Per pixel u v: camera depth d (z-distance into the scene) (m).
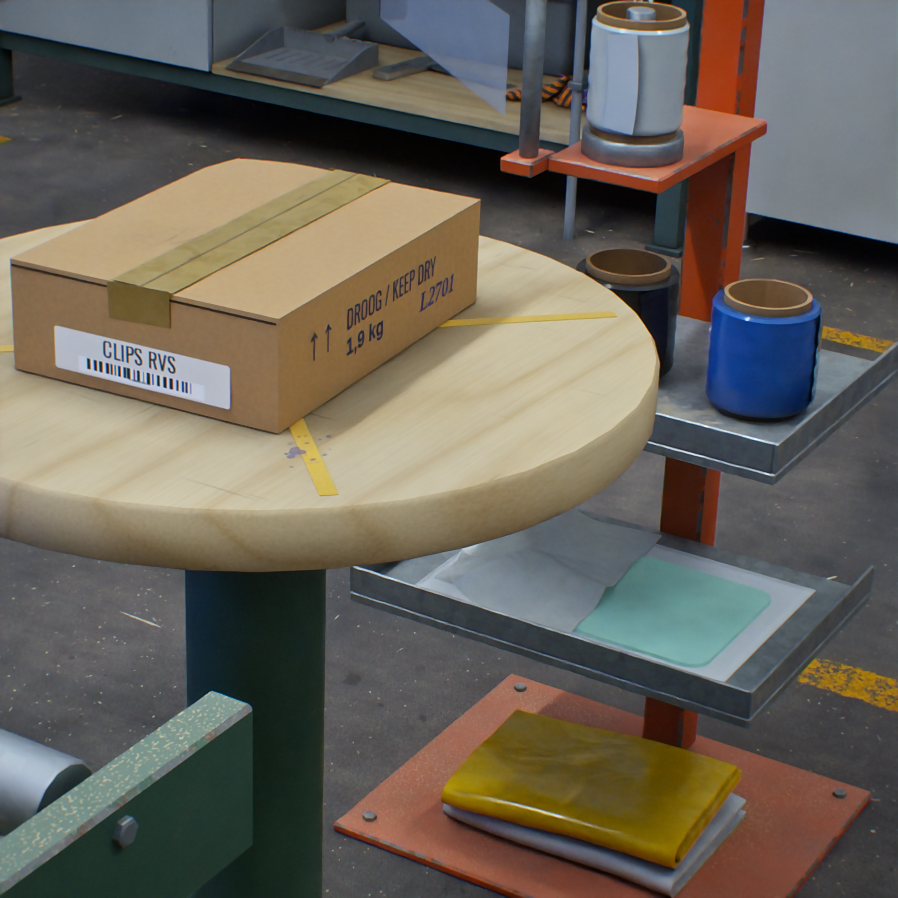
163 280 1.521
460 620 2.299
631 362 1.643
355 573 2.351
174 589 2.985
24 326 1.570
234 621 1.707
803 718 2.739
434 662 2.833
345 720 2.698
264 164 1.775
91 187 4.535
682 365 2.281
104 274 1.531
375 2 4.881
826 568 3.108
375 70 4.651
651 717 2.616
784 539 3.186
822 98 4.090
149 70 4.809
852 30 4.016
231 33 4.745
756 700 2.158
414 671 2.810
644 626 2.305
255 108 5.102
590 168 2.120
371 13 4.896
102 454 1.464
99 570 3.027
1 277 1.759
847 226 4.150
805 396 2.155
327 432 1.509
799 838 2.481
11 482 1.424
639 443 1.584
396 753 2.634
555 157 2.138
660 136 2.117
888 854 2.480
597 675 2.231
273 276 1.537
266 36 4.788
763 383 2.129
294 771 1.774
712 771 2.480
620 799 2.424
